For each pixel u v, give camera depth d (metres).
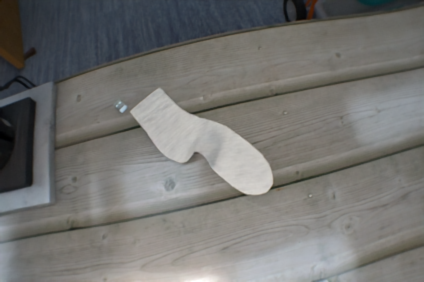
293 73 0.347
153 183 0.316
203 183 0.311
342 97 0.329
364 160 0.300
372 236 0.270
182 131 0.332
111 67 0.379
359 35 0.361
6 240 0.308
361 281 0.256
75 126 0.353
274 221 0.289
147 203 0.309
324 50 0.356
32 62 1.395
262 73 0.351
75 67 1.334
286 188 0.300
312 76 0.343
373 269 0.258
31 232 0.309
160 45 1.315
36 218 0.315
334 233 0.277
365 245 0.268
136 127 0.342
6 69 1.406
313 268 0.267
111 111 0.354
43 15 1.531
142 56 0.380
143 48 1.320
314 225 0.283
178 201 0.307
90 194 0.319
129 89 0.363
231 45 0.371
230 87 0.348
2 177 0.305
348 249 0.269
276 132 0.322
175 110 0.342
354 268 0.261
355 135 0.311
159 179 0.317
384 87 0.329
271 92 0.340
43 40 1.446
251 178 0.305
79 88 0.374
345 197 0.289
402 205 0.277
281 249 0.278
